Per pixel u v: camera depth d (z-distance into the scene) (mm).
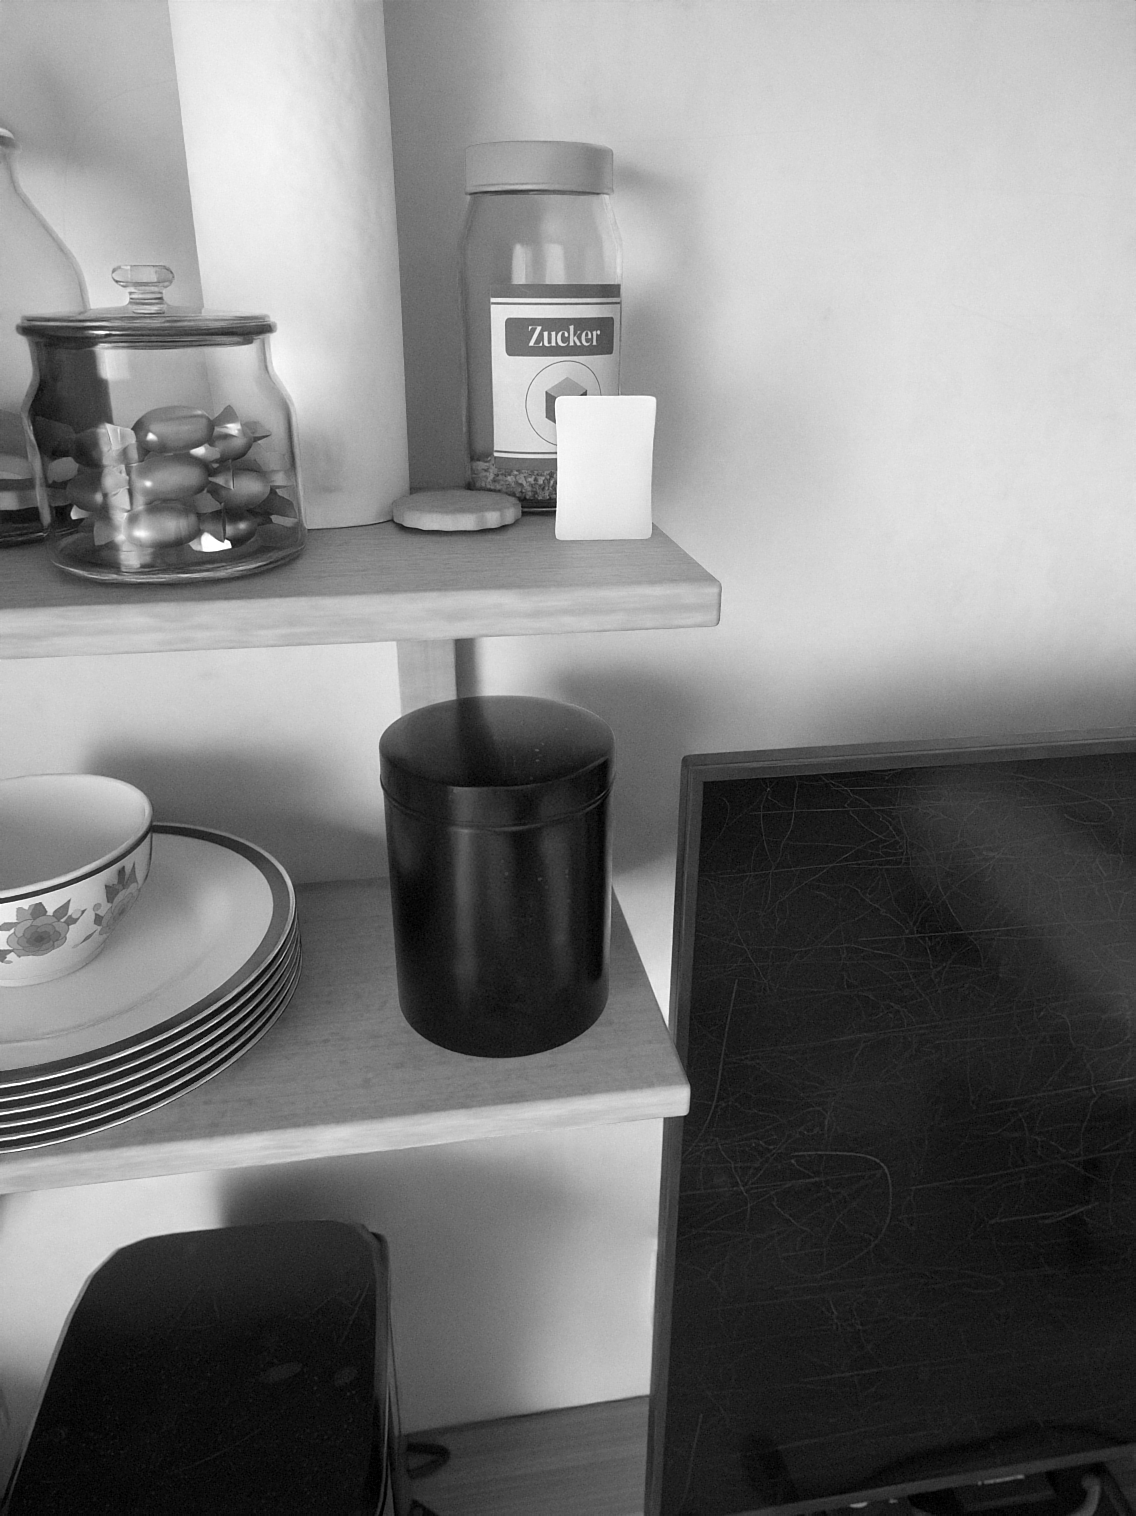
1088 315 593
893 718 676
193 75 410
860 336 578
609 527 452
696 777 498
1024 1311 699
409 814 468
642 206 534
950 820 532
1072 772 533
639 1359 882
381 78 430
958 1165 633
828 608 639
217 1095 483
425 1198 774
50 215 495
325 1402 550
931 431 605
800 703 661
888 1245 652
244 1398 551
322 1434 534
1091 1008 600
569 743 485
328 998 548
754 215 545
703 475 594
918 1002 577
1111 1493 813
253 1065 501
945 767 519
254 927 519
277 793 629
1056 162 558
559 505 447
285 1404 549
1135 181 568
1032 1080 615
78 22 468
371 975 566
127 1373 564
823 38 518
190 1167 461
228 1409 546
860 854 532
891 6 517
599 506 446
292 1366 568
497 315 467
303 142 413
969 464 617
